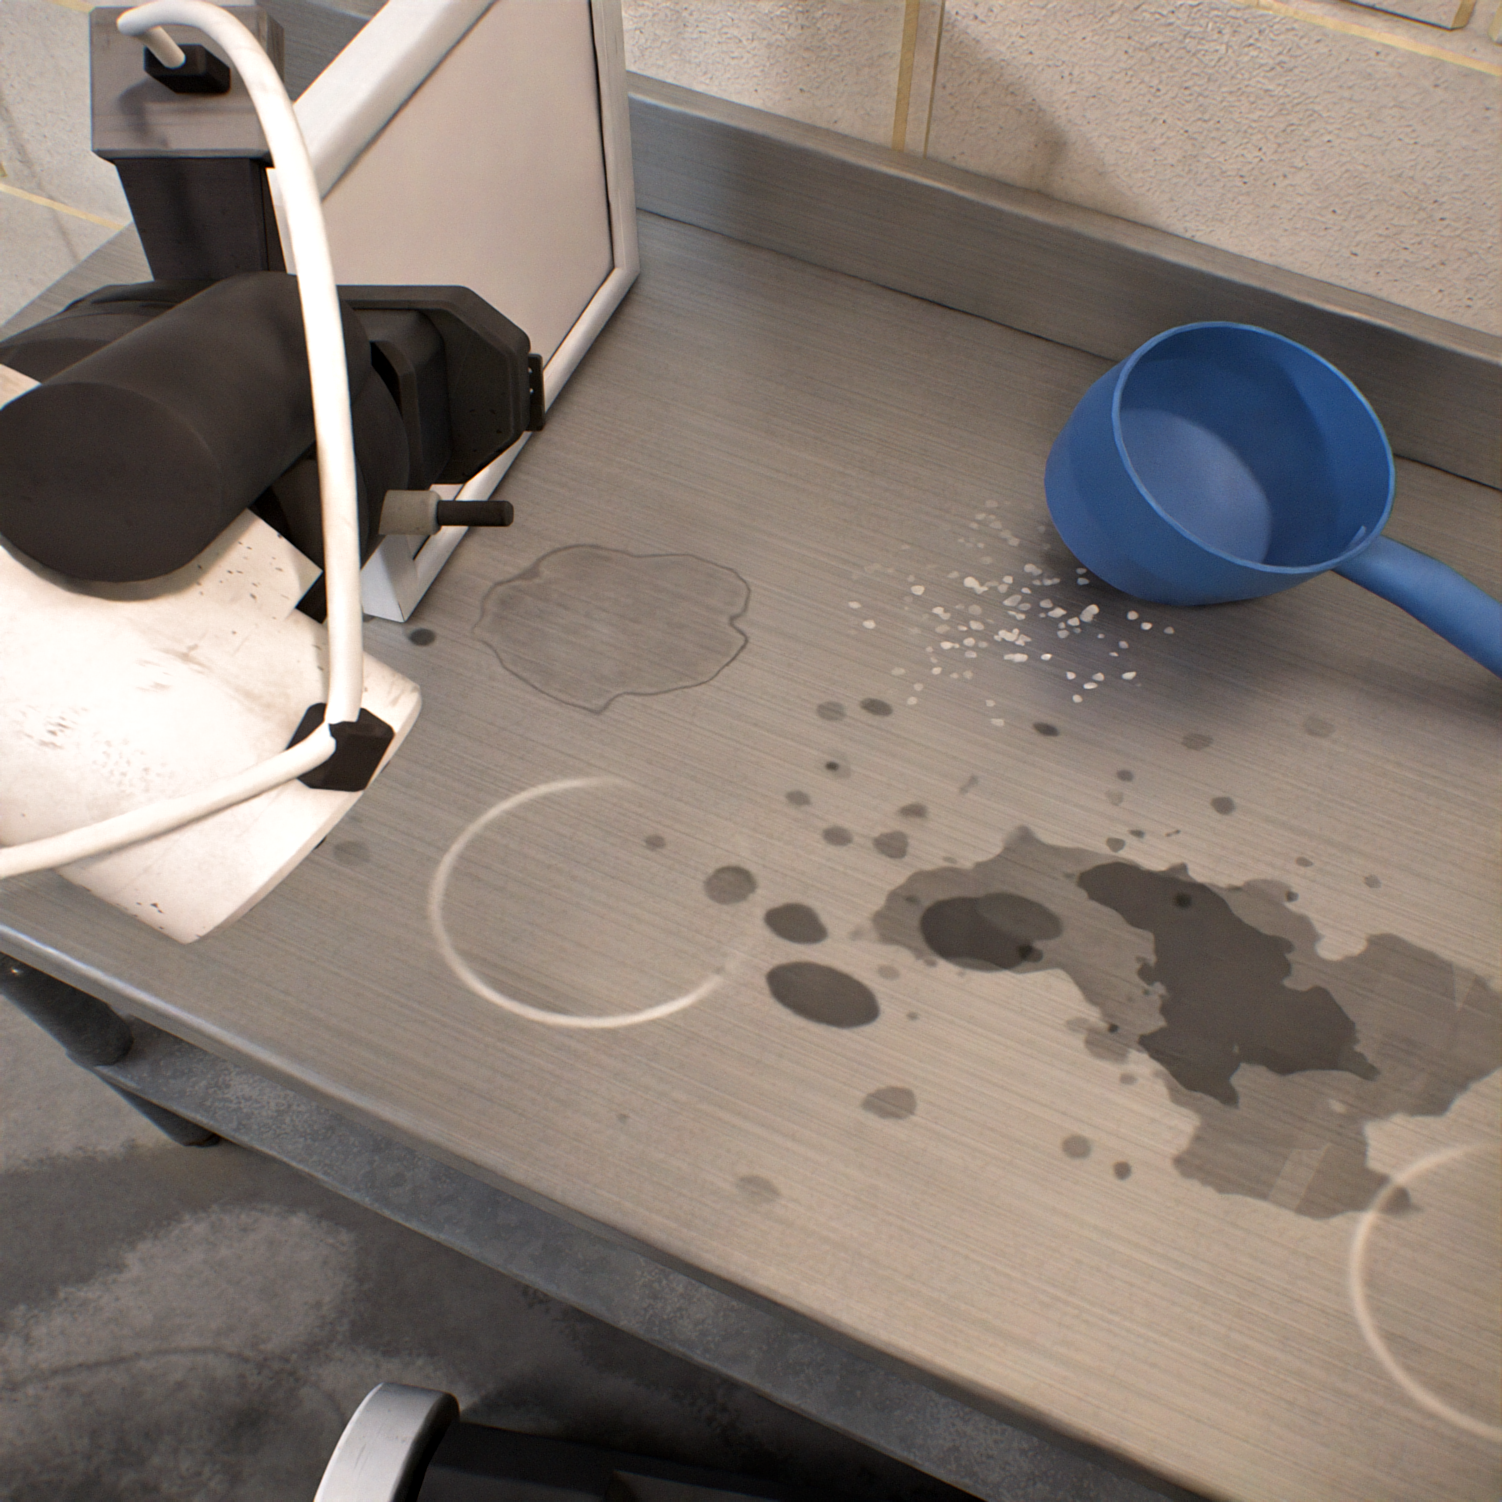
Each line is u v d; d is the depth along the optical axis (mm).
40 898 676
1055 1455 1062
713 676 734
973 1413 1075
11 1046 1471
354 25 862
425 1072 638
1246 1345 587
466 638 743
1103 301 802
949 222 802
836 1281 598
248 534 312
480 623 748
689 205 870
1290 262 757
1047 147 762
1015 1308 593
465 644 742
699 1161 621
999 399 820
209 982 657
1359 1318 592
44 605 270
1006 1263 602
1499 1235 607
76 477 249
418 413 416
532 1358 1337
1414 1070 641
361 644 273
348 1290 1364
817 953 665
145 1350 1337
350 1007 652
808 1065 641
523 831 693
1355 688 733
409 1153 1163
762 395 820
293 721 284
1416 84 655
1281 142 706
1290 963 664
